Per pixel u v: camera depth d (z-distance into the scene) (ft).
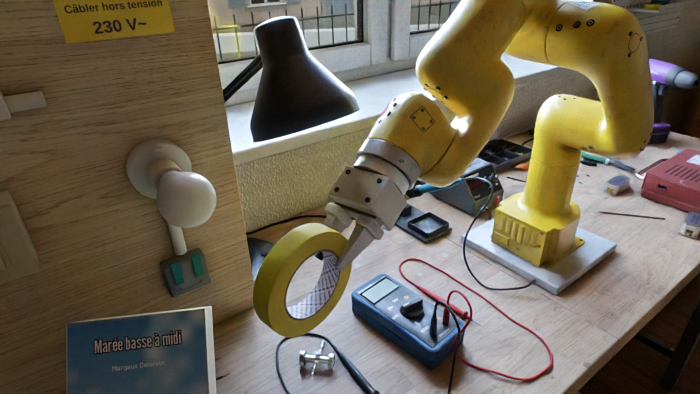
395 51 4.309
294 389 1.957
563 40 1.769
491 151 4.150
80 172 1.652
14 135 1.488
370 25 4.033
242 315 2.370
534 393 1.913
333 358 2.033
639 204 3.301
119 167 1.728
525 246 2.616
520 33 1.909
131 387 1.460
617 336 2.183
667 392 5.183
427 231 2.985
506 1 1.666
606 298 2.422
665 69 4.015
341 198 1.637
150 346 1.485
